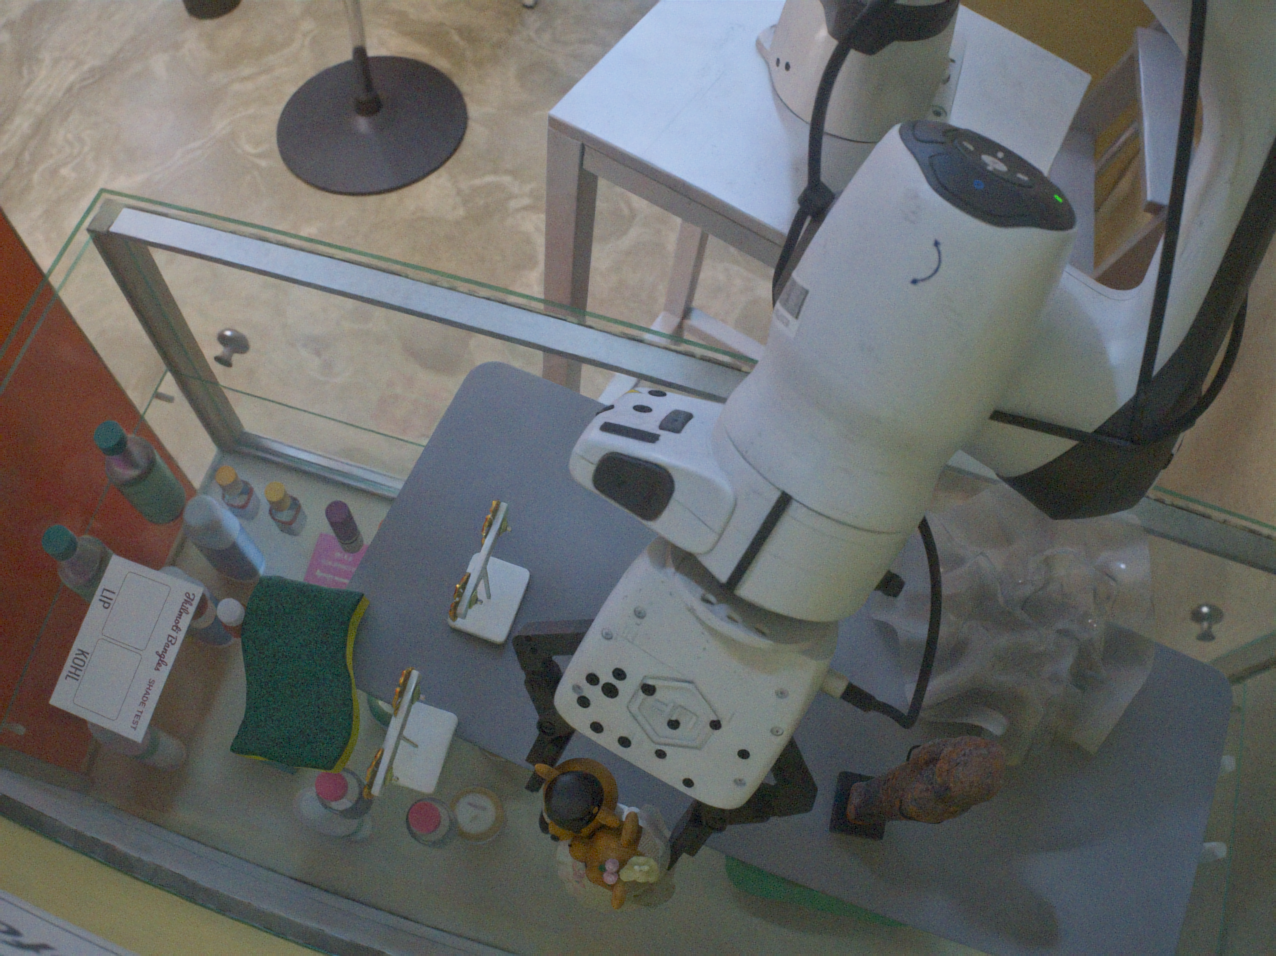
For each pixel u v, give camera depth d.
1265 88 0.287
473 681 0.592
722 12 0.869
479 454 0.652
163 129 1.934
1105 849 0.579
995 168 0.317
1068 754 0.603
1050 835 0.581
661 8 0.864
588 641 0.430
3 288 0.825
